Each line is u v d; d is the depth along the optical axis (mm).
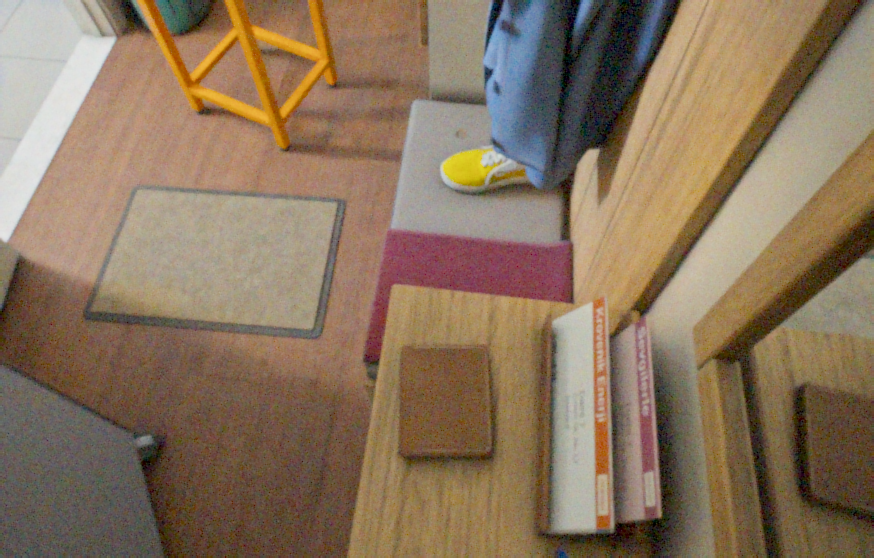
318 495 1463
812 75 407
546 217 1288
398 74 2152
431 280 1201
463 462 643
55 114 2091
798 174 413
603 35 740
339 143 2003
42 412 1087
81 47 2255
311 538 1417
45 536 933
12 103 2129
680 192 592
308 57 2052
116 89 2150
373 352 1129
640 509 533
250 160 1977
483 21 1275
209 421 1558
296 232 1825
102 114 2093
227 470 1497
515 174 1303
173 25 2236
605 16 718
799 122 418
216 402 1582
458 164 1303
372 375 1135
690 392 572
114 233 1850
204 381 1611
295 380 1606
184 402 1585
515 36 774
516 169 1274
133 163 1983
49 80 2180
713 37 541
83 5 2155
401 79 2140
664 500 615
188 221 1854
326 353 1642
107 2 2190
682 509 565
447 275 1205
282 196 1898
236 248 1803
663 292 680
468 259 1222
